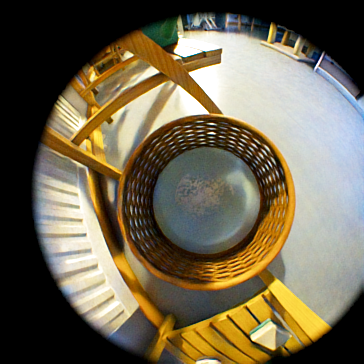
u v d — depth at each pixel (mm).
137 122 466
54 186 121
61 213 122
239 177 310
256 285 307
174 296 308
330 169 379
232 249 325
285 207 245
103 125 490
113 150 439
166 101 487
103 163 271
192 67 206
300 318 96
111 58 967
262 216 332
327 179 371
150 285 317
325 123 436
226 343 170
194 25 1198
